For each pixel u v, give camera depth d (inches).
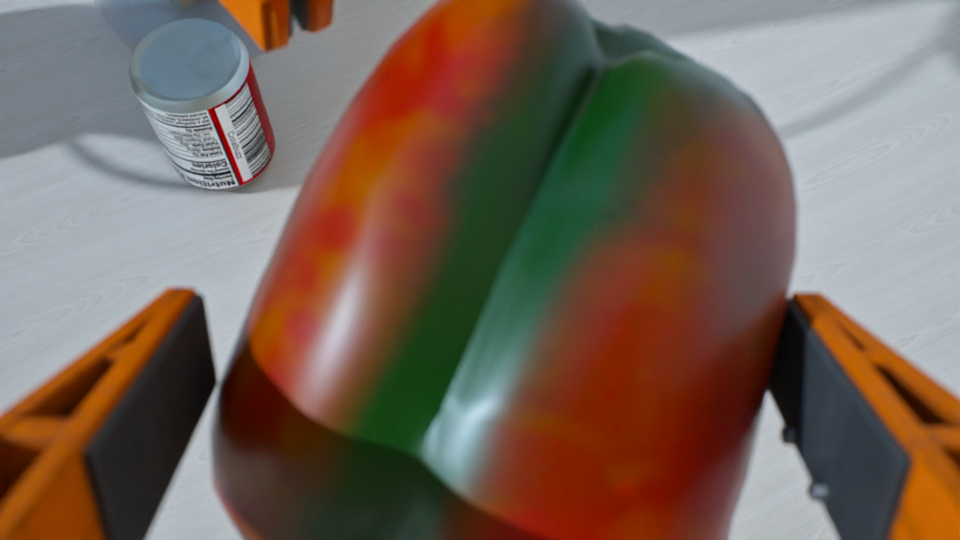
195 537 17.88
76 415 3.28
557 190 3.77
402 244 3.65
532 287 3.63
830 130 22.10
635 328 3.53
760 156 3.82
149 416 3.66
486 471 3.58
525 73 3.74
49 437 3.17
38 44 22.86
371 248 3.67
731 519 4.08
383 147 3.78
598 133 3.76
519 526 3.55
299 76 22.56
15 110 22.03
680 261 3.56
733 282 3.70
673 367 3.57
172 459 3.94
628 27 4.72
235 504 4.15
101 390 3.45
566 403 3.51
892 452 3.18
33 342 19.54
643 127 3.67
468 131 3.69
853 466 3.51
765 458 18.69
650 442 3.56
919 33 23.39
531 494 3.54
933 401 3.44
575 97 3.87
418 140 3.72
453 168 3.68
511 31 3.76
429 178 3.67
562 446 3.51
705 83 3.81
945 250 20.76
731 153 3.71
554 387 3.51
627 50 4.57
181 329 4.05
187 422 4.13
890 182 21.50
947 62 23.01
